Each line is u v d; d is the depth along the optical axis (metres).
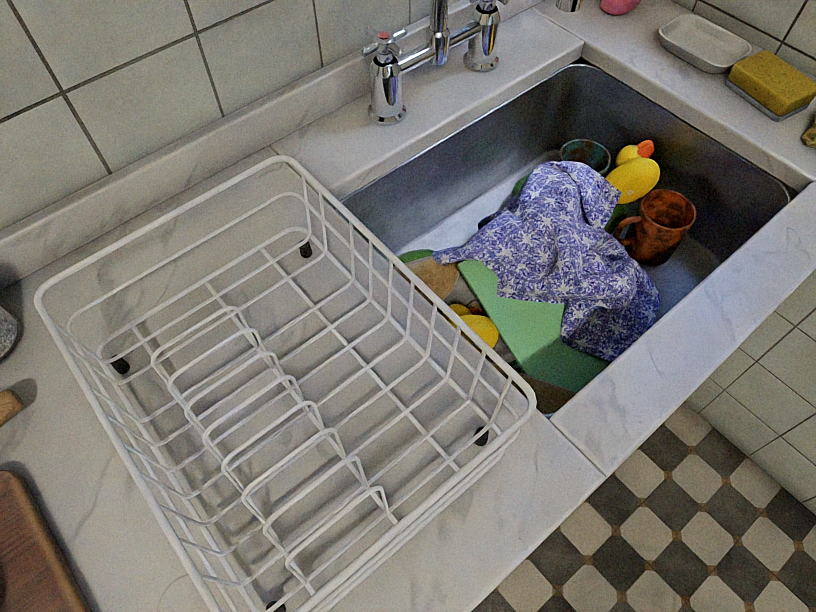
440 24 0.734
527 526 0.505
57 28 0.522
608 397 0.569
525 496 0.519
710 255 0.903
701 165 0.840
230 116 0.706
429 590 0.479
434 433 0.552
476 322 0.758
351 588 0.459
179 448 0.546
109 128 0.620
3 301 0.637
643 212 0.832
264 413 0.564
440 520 0.509
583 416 0.559
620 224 0.845
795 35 0.825
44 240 0.638
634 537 1.327
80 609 0.456
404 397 0.572
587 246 0.776
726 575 1.281
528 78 0.847
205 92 0.668
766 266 0.652
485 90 0.820
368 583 0.482
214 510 0.515
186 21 0.597
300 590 0.480
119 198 0.666
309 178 0.560
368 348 0.601
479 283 0.776
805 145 0.756
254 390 0.577
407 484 0.526
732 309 0.622
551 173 0.849
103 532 0.506
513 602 1.259
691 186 0.872
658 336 0.605
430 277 0.806
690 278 0.881
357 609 0.472
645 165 0.819
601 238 0.797
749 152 0.773
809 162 0.739
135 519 0.511
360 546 0.498
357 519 0.510
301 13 0.681
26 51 0.518
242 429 0.555
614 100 0.899
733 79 0.806
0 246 0.608
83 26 0.535
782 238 0.673
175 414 0.564
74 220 0.646
